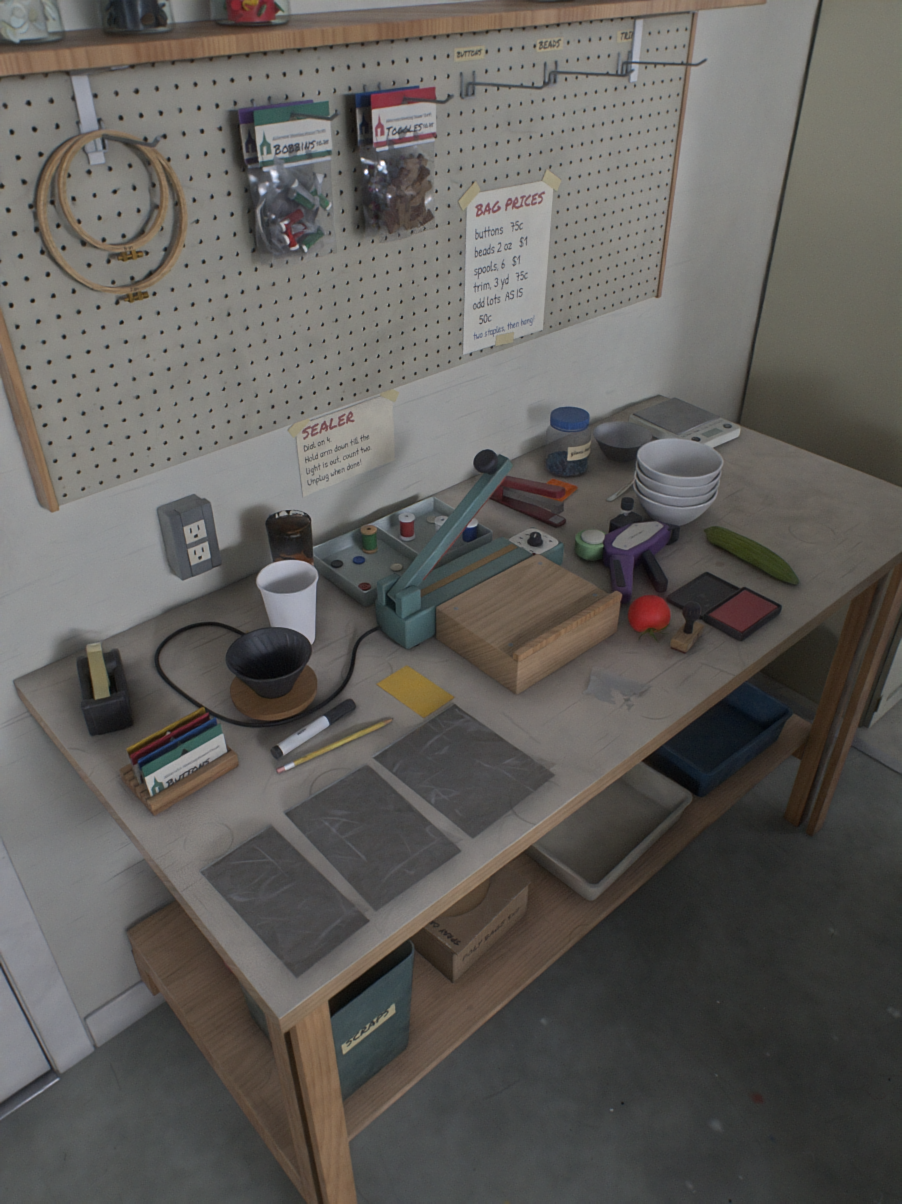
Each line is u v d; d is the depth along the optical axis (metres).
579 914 1.763
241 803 1.172
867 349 2.123
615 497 1.777
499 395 1.800
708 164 1.915
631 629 1.454
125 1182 1.649
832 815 2.314
